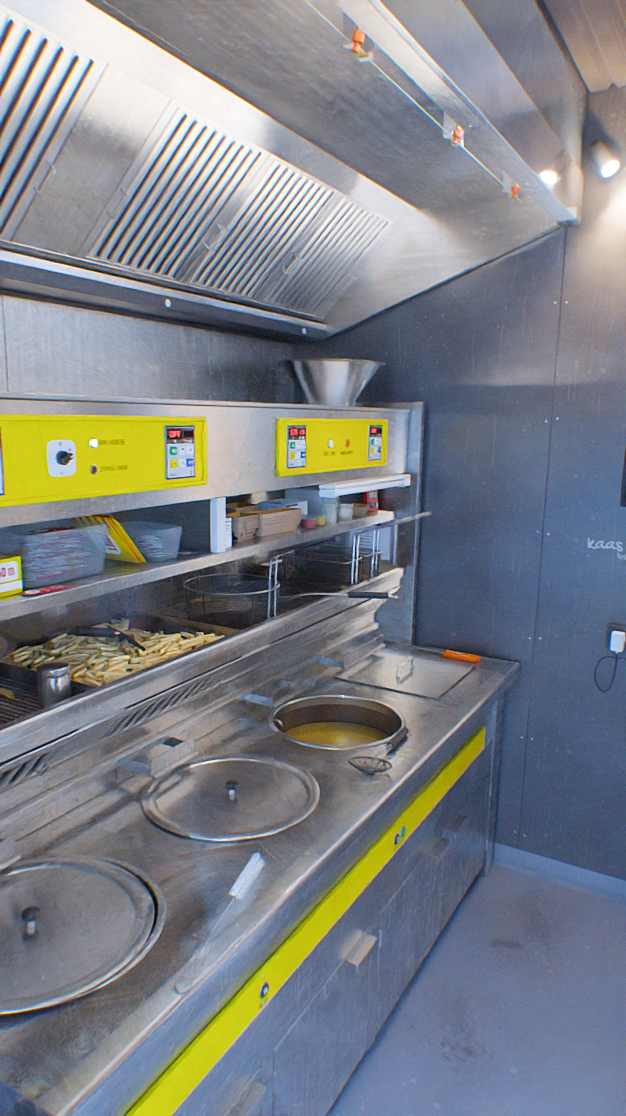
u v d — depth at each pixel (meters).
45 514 1.515
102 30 1.559
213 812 1.822
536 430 2.850
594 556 2.818
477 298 2.881
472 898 2.970
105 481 1.641
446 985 2.512
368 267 3.062
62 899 1.482
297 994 1.737
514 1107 2.072
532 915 2.876
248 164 2.156
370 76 1.793
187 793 1.911
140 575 1.834
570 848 3.041
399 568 3.118
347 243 2.830
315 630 2.671
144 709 1.906
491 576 3.026
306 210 2.506
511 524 2.953
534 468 2.876
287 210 2.446
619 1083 2.153
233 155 2.091
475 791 2.852
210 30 1.592
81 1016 1.201
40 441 1.480
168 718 2.099
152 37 1.627
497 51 1.786
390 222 2.896
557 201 2.378
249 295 2.712
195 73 1.786
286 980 1.685
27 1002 1.208
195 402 1.862
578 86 2.466
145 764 1.938
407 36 1.367
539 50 2.065
